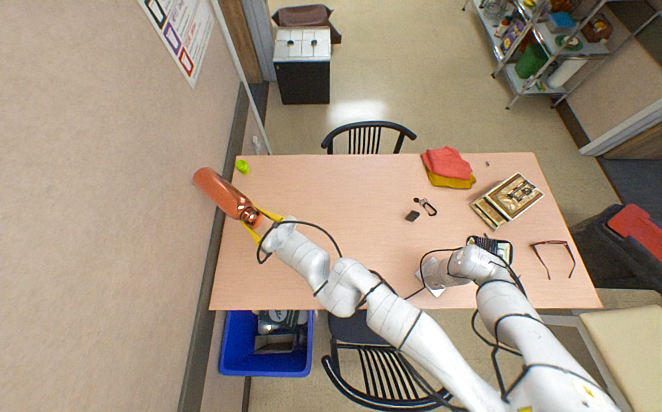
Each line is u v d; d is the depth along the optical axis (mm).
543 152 2038
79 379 448
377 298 385
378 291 394
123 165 554
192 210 836
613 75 1795
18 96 366
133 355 573
